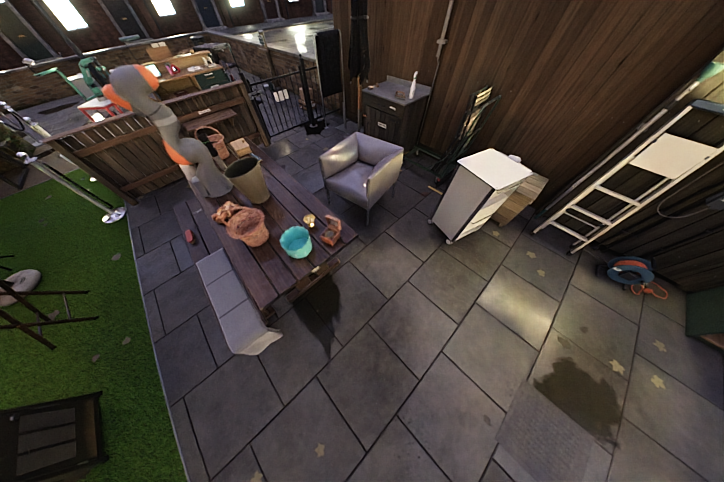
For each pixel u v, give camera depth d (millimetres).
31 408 995
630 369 1379
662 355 1416
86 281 1900
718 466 1037
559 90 1686
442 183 2719
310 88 4094
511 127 2107
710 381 1295
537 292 1761
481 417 1257
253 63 5763
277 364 1468
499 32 1752
